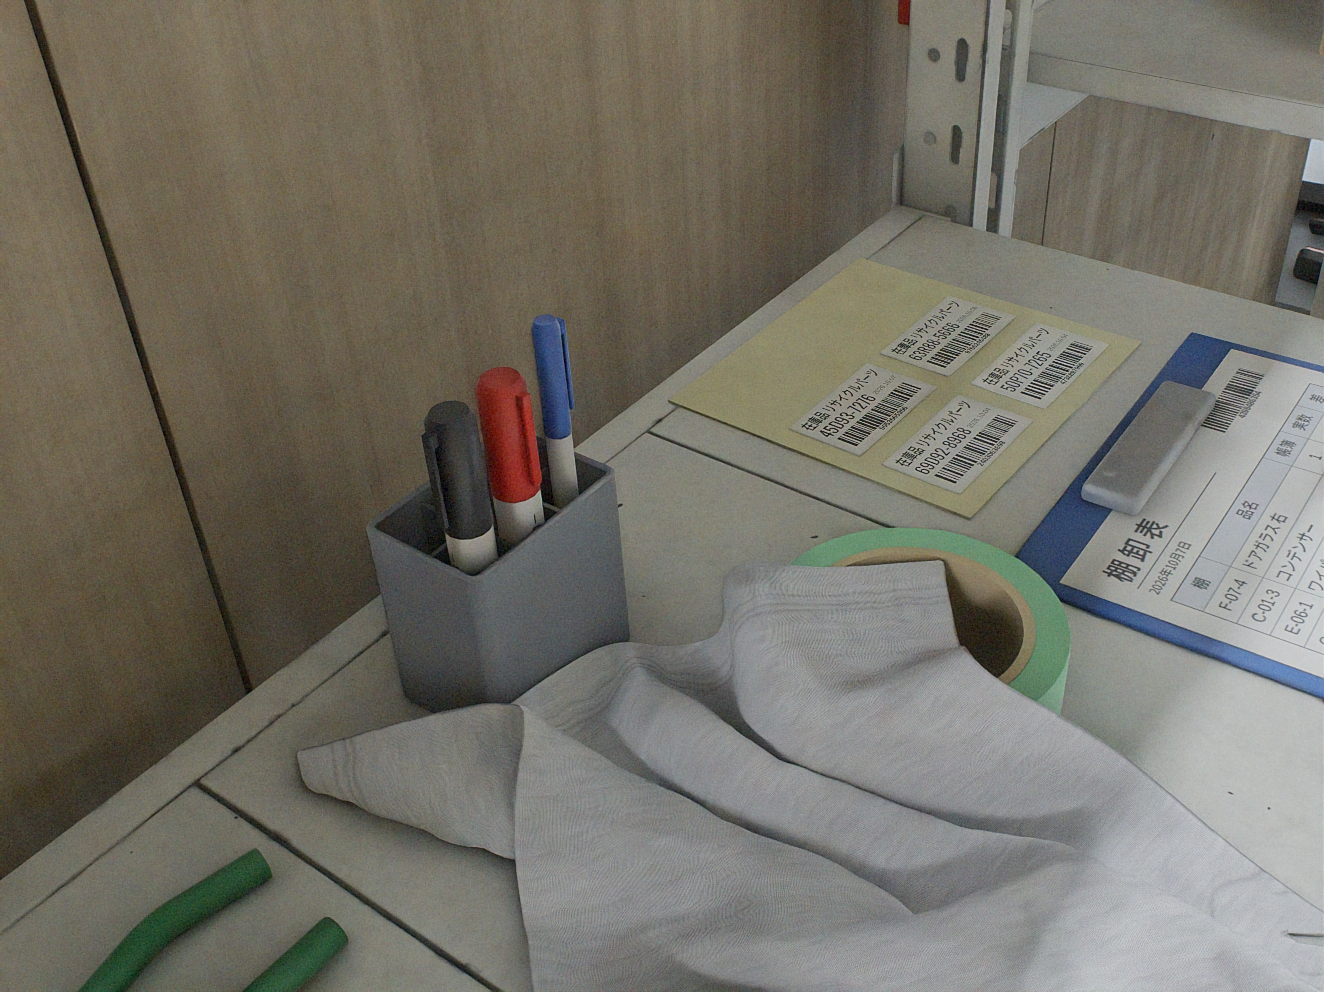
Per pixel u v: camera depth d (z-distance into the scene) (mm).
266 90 556
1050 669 487
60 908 494
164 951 477
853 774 479
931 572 526
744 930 441
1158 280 788
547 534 510
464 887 491
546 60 676
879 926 425
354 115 595
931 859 466
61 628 564
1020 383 712
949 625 504
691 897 465
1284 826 491
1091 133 1263
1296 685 540
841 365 735
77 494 549
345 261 618
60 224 506
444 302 676
